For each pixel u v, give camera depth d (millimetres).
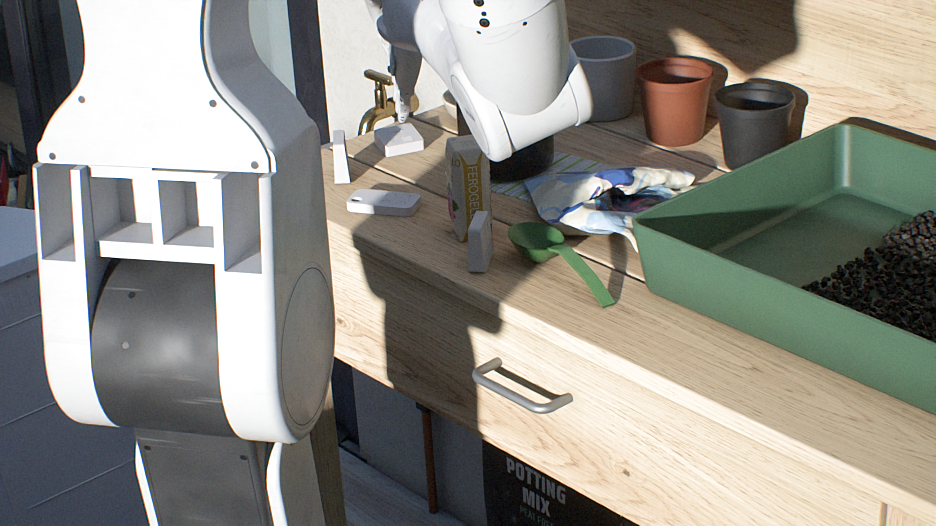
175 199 1343
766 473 1474
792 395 1486
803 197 1812
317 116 2805
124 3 1264
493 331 1711
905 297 1606
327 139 2805
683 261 1603
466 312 1736
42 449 2353
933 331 1548
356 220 1858
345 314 1915
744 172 1742
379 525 2843
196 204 1360
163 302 1334
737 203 1743
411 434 2875
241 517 1452
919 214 1776
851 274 1658
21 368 2323
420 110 2550
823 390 1490
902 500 1348
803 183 1807
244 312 1300
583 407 1641
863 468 1378
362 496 2922
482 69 1311
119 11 1268
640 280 1702
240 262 1315
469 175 1758
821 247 1725
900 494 1348
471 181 1762
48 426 2356
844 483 1393
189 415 1350
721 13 1990
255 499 1436
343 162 1932
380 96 2504
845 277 1665
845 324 1471
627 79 2047
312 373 1395
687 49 2052
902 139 1847
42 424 2350
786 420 1451
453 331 1765
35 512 2353
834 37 1872
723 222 1735
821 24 1880
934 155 1749
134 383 1343
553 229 1750
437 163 1984
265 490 1435
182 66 1270
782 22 1923
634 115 2081
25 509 2343
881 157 1802
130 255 1336
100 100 1297
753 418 1457
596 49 2104
